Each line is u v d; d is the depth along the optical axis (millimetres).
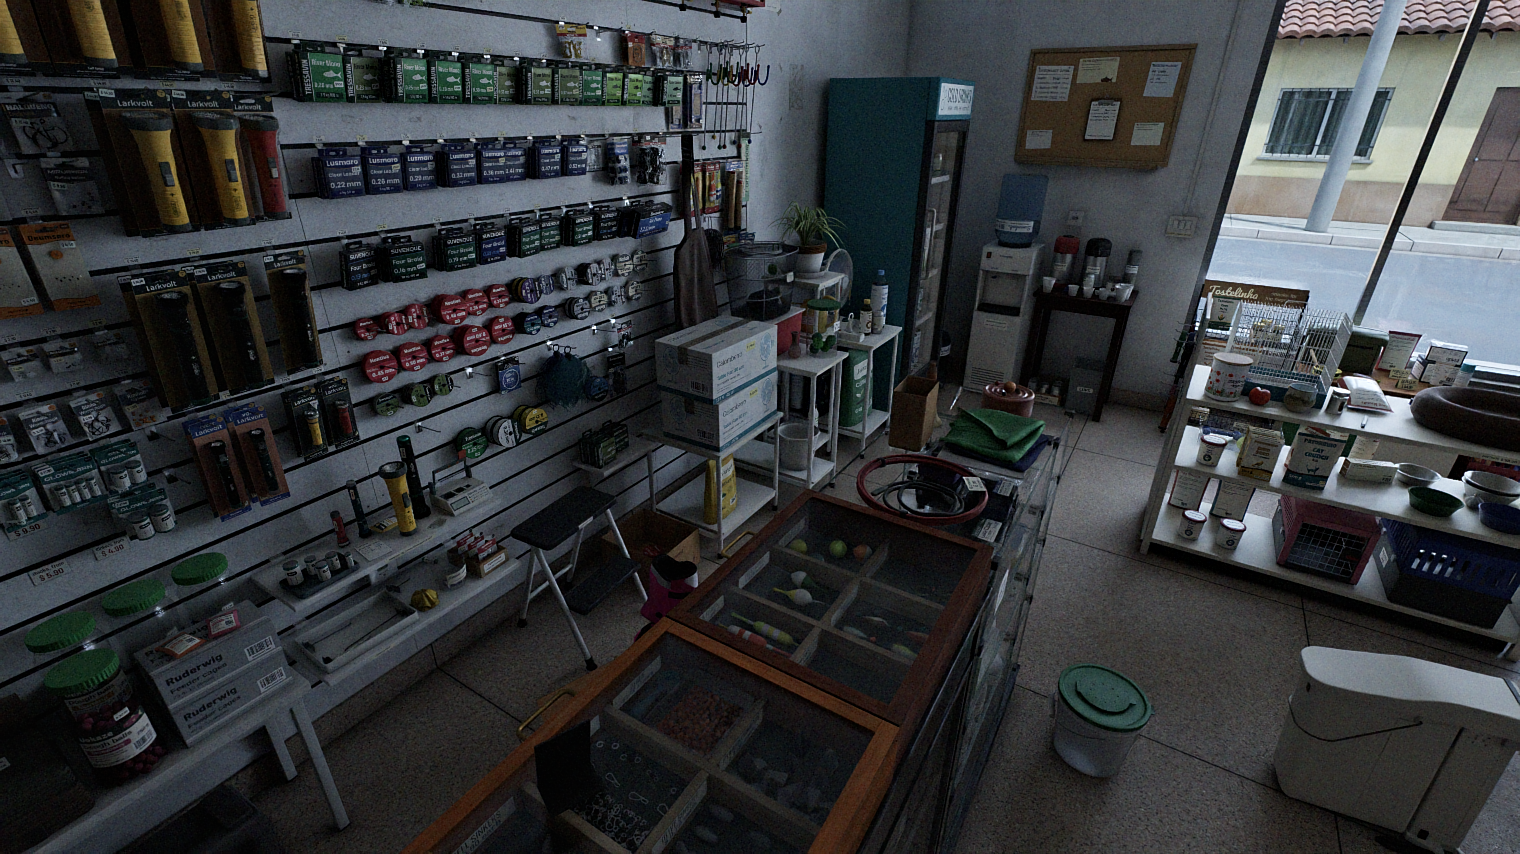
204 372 1479
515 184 2123
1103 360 4443
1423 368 3466
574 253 2393
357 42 1652
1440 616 2466
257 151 1457
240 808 1645
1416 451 3410
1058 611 2605
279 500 1693
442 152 1839
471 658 2356
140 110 1252
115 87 1313
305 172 1622
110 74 1244
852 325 3702
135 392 1423
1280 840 1792
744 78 2789
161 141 1251
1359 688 1715
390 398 1903
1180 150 3829
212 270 1473
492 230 1997
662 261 2806
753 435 2848
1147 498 3375
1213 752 2037
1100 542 3026
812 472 3278
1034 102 4117
